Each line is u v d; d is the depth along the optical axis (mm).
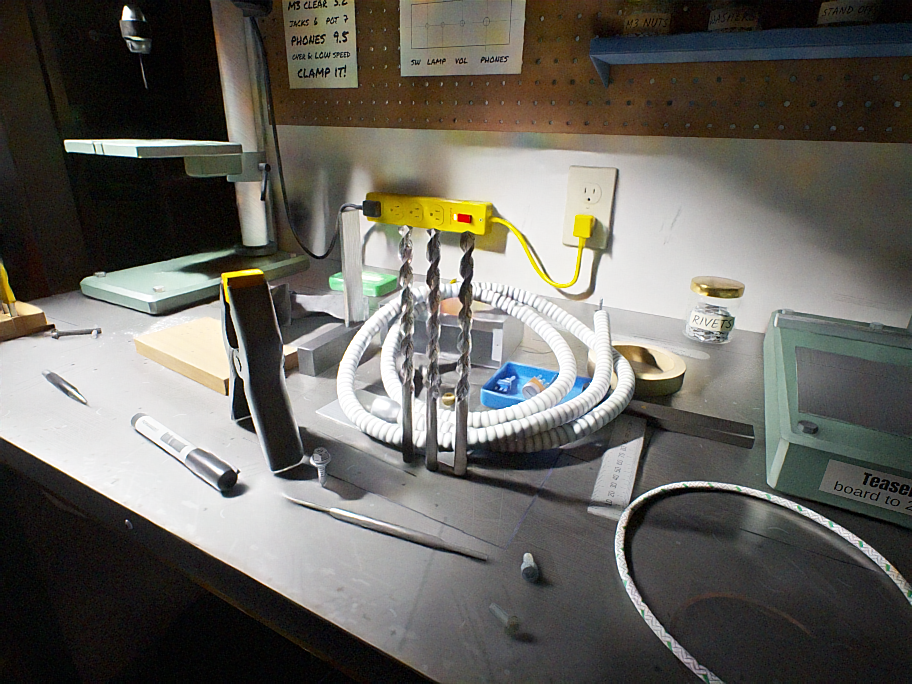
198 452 385
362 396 499
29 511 1565
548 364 582
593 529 343
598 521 350
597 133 698
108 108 2537
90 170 2505
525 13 692
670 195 702
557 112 713
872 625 281
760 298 691
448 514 353
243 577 305
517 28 701
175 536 331
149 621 1232
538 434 416
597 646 265
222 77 800
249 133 833
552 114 717
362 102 853
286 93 920
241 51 791
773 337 554
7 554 695
